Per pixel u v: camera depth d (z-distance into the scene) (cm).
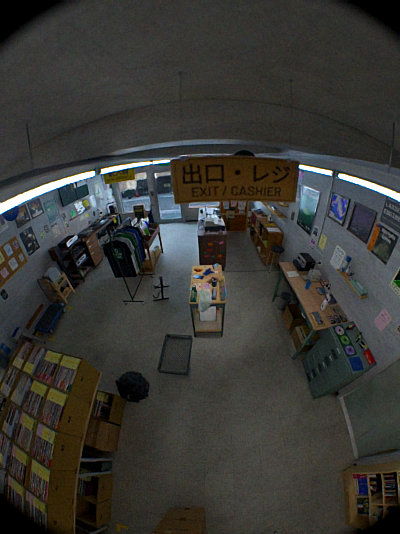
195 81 42.5
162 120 70.0
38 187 45.5
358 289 138.5
